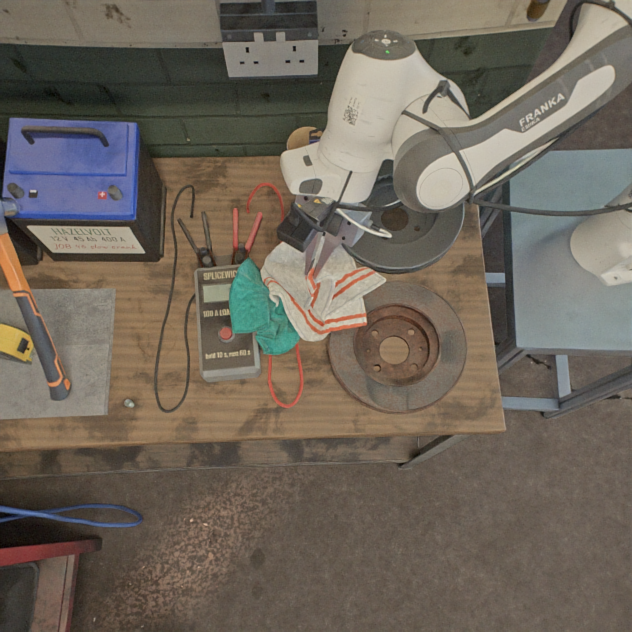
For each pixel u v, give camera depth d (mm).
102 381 1008
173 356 1023
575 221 1240
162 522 1792
